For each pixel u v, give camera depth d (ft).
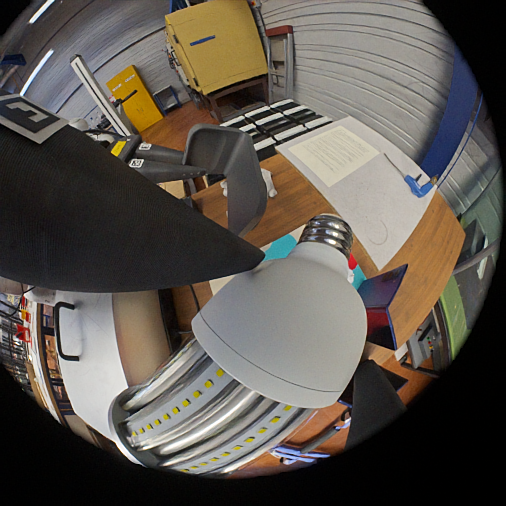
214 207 1.579
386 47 0.894
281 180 1.503
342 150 1.390
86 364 0.305
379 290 0.448
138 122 12.726
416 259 0.567
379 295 0.416
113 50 7.460
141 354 0.504
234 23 3.358
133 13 5.344
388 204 0.894
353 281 0.772
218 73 4.855
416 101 1.034
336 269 0.198
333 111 3.764
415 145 1.546
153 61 9.988
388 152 1.140
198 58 4.203
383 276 0.495
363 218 0.947
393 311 0.484
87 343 0.403
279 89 5.863
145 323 0.700
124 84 9.568
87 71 1.799
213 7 2.690
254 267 0.223
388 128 2.153
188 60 4.189
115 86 9.315
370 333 0.369
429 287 0.362
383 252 0.737
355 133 1.466
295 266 0.190
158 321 0.810
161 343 0.689
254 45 4.202
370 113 2.468
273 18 2.859
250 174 0.463
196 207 1.610
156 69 10.713
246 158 0.527
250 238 1.266
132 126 13.958
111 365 0.325
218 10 2.825
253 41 4.060
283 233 1.195
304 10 1.764
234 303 0.167
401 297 0.502
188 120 10.169
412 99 1.108
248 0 2.739
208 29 3.393
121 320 0.561
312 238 0.270
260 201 0.375
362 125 1.505
